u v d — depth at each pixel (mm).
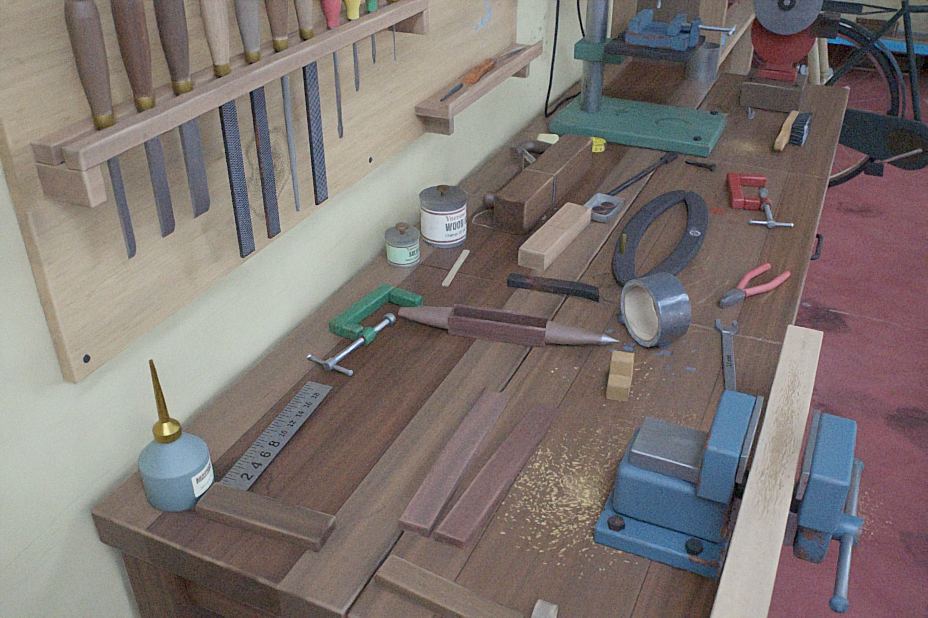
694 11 2339
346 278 1401
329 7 1086
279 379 1149
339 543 903
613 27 2454
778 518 745
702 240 1460
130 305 935
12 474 859
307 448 1031
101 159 771
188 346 1072
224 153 1023
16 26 730
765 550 714
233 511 920
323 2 1087
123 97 860
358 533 915
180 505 936
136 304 943
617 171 1740
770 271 1389
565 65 2188
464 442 1021
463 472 981
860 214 3543
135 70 813
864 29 3268
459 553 890
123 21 787
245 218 1027
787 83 2042
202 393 1119
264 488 973
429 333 1241
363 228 1416
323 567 875
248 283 1159
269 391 1126
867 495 2156
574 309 1294
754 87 2047
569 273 1386
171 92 883
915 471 2228
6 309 810
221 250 1058
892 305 2932
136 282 935
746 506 758
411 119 1441
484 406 1087
